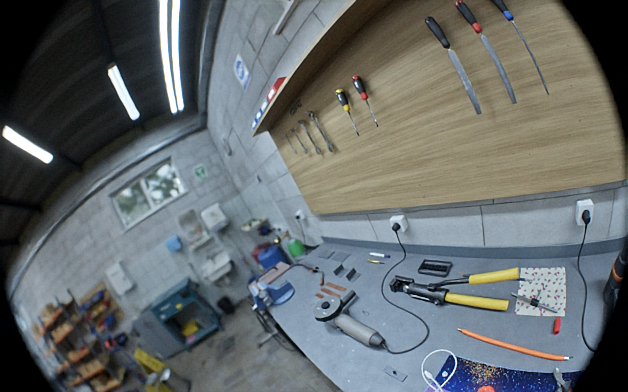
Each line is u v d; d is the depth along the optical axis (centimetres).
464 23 24.3
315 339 67.3
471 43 26.8
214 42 130.1
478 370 23.6
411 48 40.8
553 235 27.8
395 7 34.7
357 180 90.5
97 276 171.9
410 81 47.9
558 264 24.2
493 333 29.5
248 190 266.9
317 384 111.2
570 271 17.7
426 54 38.8
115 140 208.6
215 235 299.3
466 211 56.9
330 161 98.4
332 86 71.6
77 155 142.7
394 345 48.4
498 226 47.5
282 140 123.3
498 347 24.7
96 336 132.6
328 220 138.1
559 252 25.1
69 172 144.2
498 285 41.2
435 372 31.8
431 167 58.2
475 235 56.9
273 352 164.9
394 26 39.5
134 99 173.5
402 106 55.0
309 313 85.1
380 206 87.2
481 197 47.2
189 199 281.5
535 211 33.3
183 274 262.8
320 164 106.1
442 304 51.8
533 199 33.2
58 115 63.8
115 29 59.4
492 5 14.0
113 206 210.1
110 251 195.6
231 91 153.4
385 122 63.4
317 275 115.5
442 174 55.9
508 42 18.0
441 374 30.1
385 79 53.8
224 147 240.7
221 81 159.8
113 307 178.2
